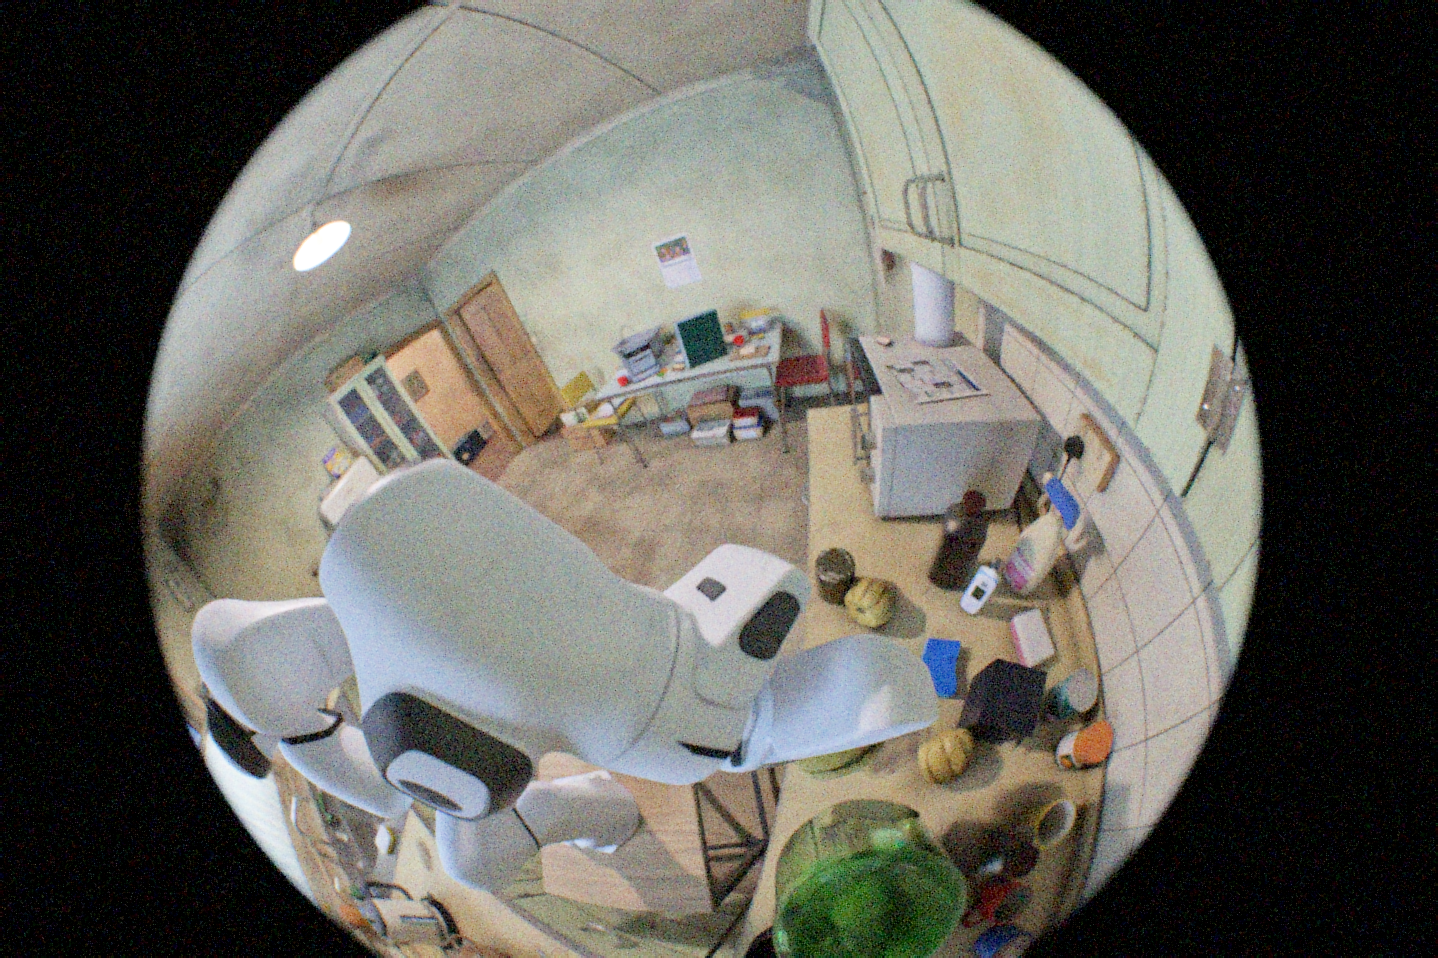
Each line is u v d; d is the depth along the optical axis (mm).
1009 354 576
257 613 79
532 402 4144
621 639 107
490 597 82
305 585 1467
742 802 973
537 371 4235
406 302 2397
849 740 108
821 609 621
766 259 2064
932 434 519
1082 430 323
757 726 153
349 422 1755
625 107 1210
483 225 2045
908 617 539
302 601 125
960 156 161
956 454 530
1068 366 352
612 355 2961
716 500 2271
